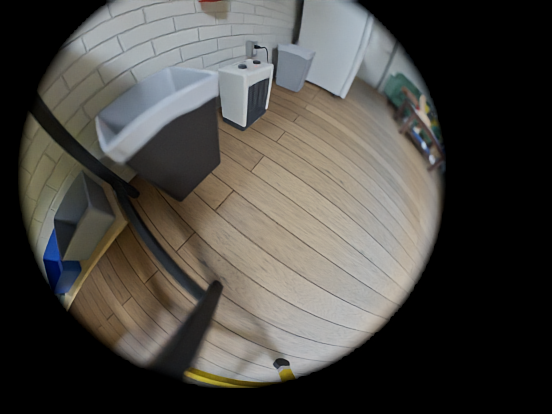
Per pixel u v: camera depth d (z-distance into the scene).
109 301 0.284
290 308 0.319
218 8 0.307
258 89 0.548
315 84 1.076
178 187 0.454
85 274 0.208
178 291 0.368
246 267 0.417
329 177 0.570
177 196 0.484
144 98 0.365
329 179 0.565
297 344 0.212
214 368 0.155
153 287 0.366
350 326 0.188
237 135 0.704
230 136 0.702
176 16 0.250
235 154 0.645
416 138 0.606
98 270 0.358
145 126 0.217
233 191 0.558
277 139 0.685
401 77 0.682
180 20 0.275
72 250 0.171
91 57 0.154
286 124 0.743
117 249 0.429
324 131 0.720
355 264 0.359
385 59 0.807
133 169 0.256
